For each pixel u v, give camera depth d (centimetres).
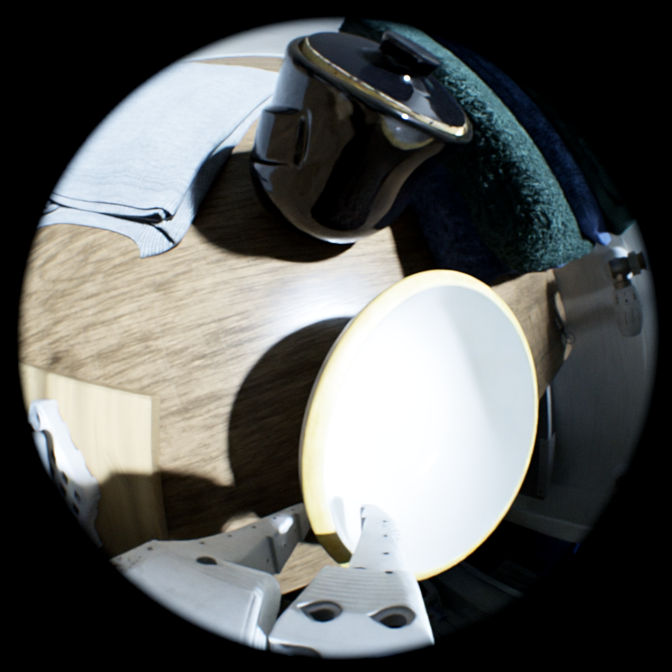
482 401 14.7
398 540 5.4
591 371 29.3
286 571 11.2
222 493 10.9
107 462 7.4
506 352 12.9
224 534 5.4
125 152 9.1
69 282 8.6
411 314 12.3
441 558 8.3
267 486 12.0
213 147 11.2
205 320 12.0
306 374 13.8
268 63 16.1
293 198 9.8
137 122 9.5
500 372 13.7
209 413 11.4
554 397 37.8
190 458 10.6
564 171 10.3
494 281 22.6
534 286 27.4
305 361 13.9
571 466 33.7
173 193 10.1
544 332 27.0
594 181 8.7
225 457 11.4
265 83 13.3
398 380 14.6
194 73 11.4
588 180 9.2
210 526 10.2
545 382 25.7
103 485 7.0
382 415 13.8
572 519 30.8
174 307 11.4
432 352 15.0
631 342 20.8
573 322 31.6
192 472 10.5
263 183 9.9
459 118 6.7
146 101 9.7
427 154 7.0
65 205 7.8
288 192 9.6
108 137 8.5
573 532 28.7
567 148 9.2
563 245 10.1
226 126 11.3
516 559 129.1
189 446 10.7
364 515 7.3
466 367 15.0
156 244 11.0
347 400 12.8
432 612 85.9
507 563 83.8
